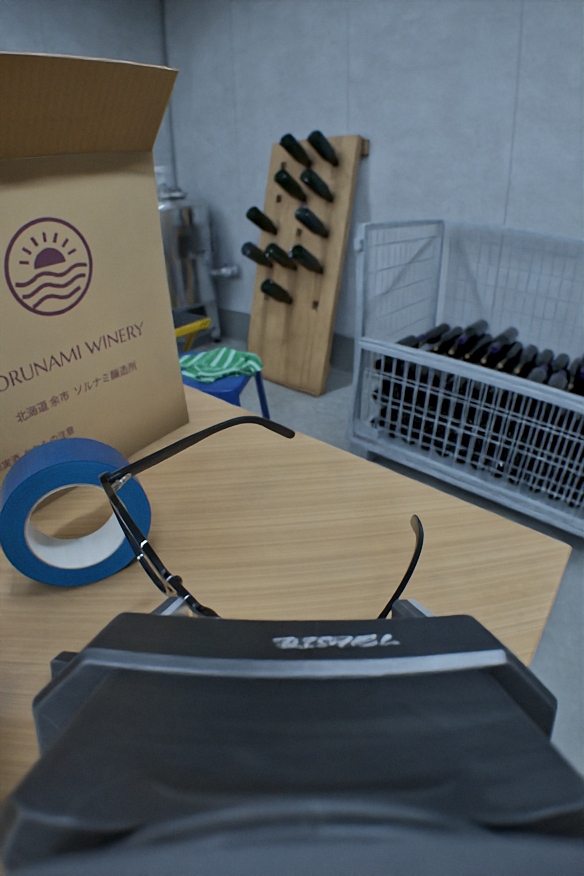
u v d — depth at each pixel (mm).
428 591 316
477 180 1823
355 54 1854
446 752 53
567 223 1652
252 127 2473
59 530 376
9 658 258
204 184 2967
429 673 77
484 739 55
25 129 263
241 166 2678
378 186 2162
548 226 1714
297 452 484
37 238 319
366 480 438
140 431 485
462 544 356
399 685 73
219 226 3065
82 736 53
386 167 2080
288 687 73
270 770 50
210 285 3036
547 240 1746
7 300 316
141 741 54
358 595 316
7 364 334
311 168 2226
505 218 1825
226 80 2409
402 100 1844
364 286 1565
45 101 255
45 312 349
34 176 295
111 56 2321
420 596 312
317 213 2273
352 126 2077
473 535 365
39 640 274
